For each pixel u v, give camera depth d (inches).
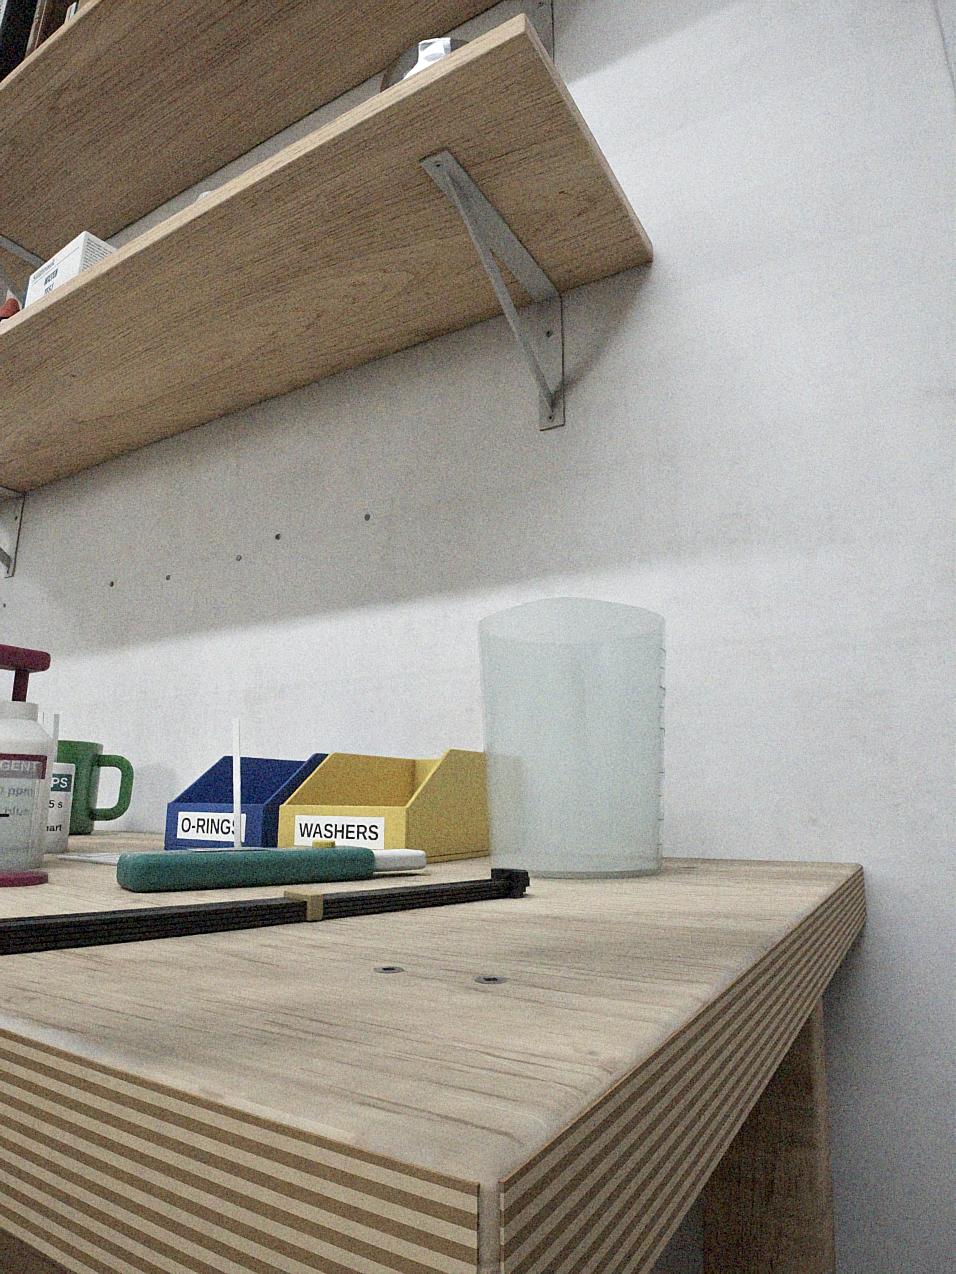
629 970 7.13
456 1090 4.14
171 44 33.44
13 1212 4.84
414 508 28.90
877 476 20.54
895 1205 17.22
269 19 32.39
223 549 34.33
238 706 31.92
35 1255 7.80
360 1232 3.48
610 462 24.91
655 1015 5.61
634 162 26.61
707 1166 5.75
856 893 16.98
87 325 28.87
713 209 24.63
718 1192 16.76
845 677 20.05
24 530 44.38
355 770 23.27
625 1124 4.47
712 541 22.64
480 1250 3.19
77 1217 4.51
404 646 27.93
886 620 19.78
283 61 34.42
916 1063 17.59
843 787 19.59
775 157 23.80
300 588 31.29
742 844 20.63
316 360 31.42
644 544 23.76
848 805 19.45
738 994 7.03
